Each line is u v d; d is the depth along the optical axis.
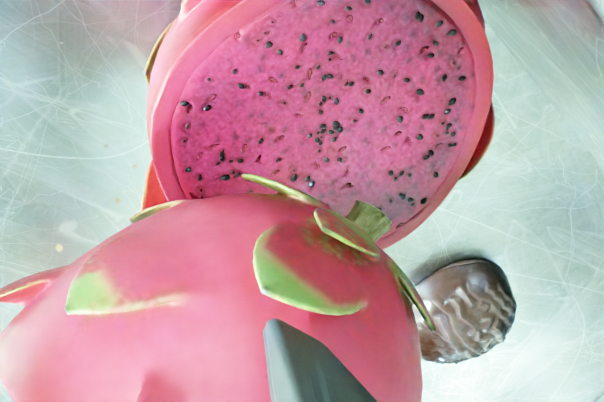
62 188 0.298
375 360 0.151
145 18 0.266
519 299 0.382
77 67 0.271
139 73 0.277
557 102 0.290
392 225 0.235
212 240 0.155
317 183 0.223
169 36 0.215
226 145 0.211
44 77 0.271
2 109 0.275
